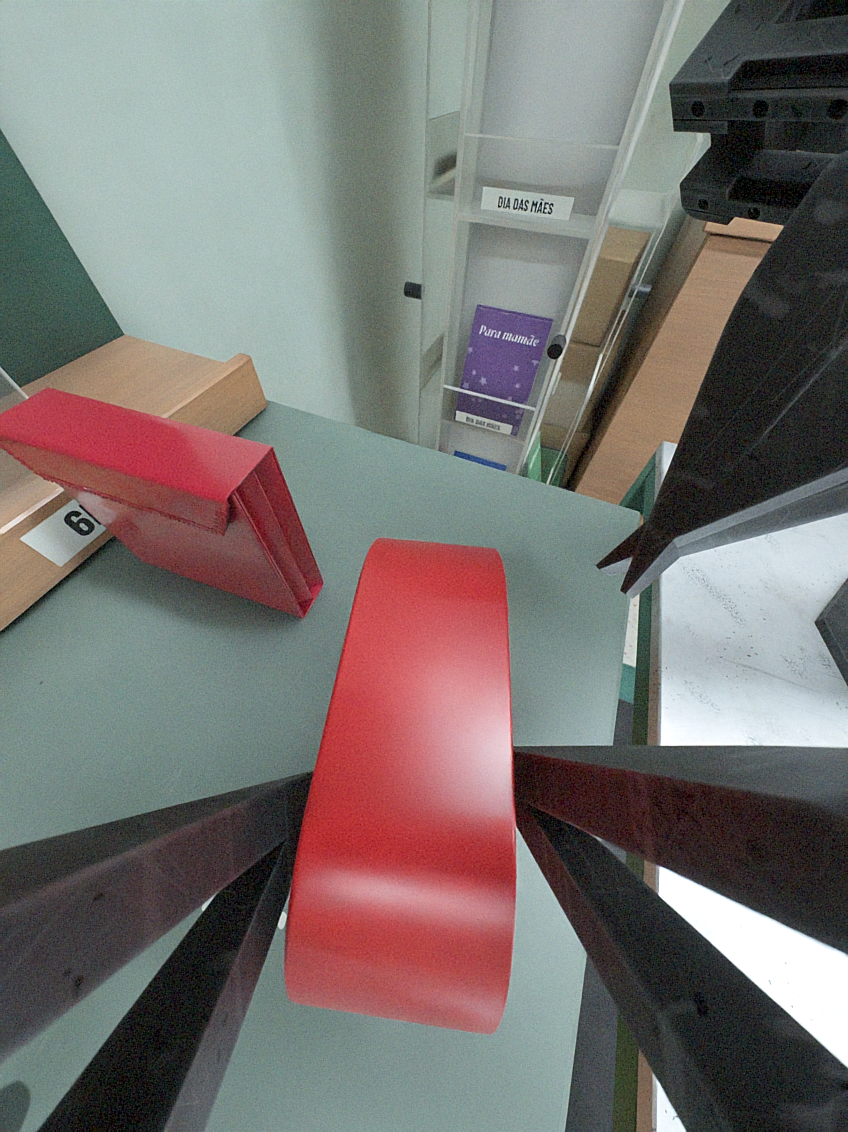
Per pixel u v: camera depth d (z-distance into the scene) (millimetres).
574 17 302
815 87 69
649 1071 177
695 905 208
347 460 279
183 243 351
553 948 131
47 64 239
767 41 73
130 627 199
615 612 209
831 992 190
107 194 289
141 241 320
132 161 295
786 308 61
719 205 99
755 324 64
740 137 93
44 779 158
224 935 54
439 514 249
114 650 191
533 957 130
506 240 429
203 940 53
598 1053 470
